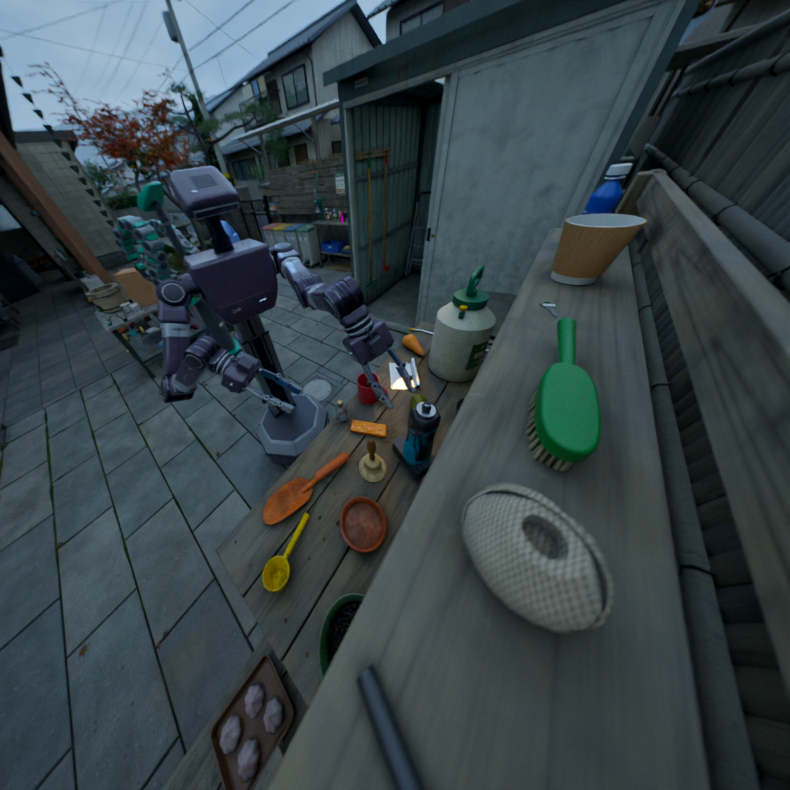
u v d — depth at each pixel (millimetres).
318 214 4652
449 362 854
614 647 145
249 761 569
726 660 289
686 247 280
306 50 10469
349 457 743
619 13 965
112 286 2320
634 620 152
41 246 5903
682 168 1070
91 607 1172
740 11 4231
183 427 1975
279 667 698
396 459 708
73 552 1369
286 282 4212
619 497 201
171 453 1795
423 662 150
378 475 664
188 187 673
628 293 424
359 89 1677
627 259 521
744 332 165
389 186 2641
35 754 874
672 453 475
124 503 1548
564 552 139
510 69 1218
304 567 545
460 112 1421
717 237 255
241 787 566
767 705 252
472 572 178
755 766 246
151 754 842
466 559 184
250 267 864
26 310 4983
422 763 126
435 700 139
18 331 4130
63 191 5841
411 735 132
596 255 421
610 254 416
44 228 5812
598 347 334
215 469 1646
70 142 6111
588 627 131
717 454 148
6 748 892
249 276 877
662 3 906
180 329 803
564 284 476
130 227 1566
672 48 932
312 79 10952
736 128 791
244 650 998
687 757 118
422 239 3420
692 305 228
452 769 123
